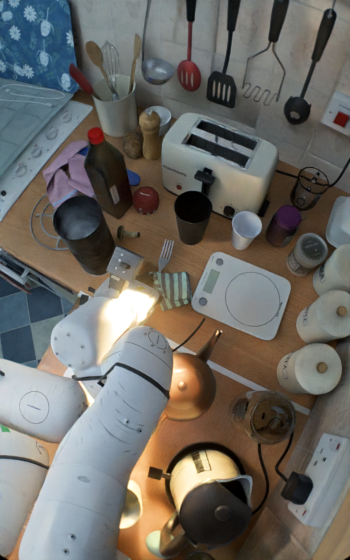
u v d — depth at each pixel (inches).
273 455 25.19
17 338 64.67
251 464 24.99
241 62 26.56
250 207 29.24
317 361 22.93
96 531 8.72
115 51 31.76
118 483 10.86
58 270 31.27
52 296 67.81
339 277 25.39
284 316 29.42
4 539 9.32
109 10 26.59
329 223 32.15
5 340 64.51
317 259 27.39
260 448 25.23
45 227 32.97
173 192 33.17
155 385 13.66
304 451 23.14
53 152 36.24
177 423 26.36
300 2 18.46
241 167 26.11
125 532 22.97
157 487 24.46
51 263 31.54
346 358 24.77
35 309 66.84
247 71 27.17
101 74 36.13
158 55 30.04
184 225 27.73
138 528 23.12
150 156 35.01
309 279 30.62
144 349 14.97
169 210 33.38
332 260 25.98
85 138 37.16
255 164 26.27
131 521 20.50
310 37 20.90
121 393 12.83
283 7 17.62
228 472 19.16
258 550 19.33
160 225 32.79
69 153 36.27
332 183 31.90
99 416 12.27
